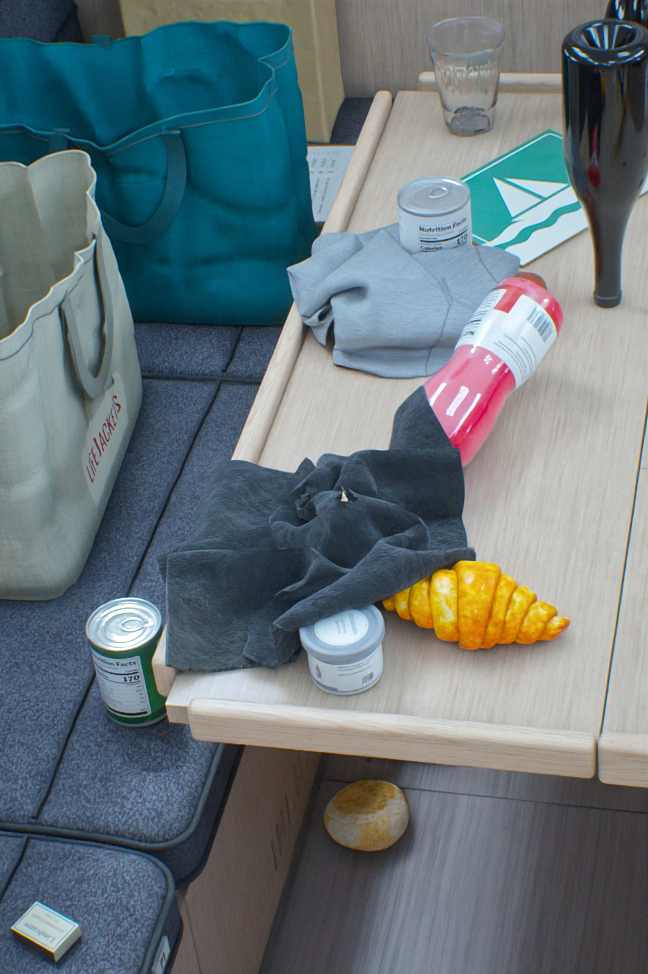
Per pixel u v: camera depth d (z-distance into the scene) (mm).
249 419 1862
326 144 2815
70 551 2105
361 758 2500
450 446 1734
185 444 2302
